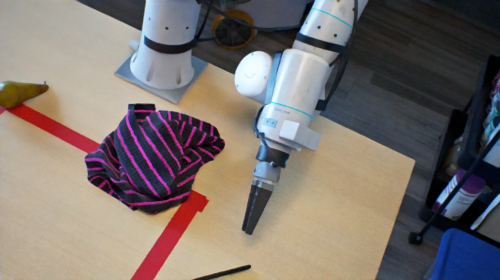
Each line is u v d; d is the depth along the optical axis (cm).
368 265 134.2
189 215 133.0
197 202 135.6
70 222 125.8
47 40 158.6
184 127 142.1
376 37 328.3
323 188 145.7
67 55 156.6
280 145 124.8
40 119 141.4
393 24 339.7
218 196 137.9
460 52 336.1
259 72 130.4
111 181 132.7
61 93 147.9
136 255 124.1
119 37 165.0
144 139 137.0
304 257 132.1
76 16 166.9
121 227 127.6
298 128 120.7
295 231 136.1
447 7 357.1
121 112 148.0
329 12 136.4
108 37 164.1
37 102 144.5
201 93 157.7
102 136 142.0
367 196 146.9
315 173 148.2
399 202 147.8
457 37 345.0
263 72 129.8
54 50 156.8
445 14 357.9
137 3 305.2
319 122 159.8
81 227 125.6
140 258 123.8
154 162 134.4
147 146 135.9
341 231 138.6
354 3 127.0
